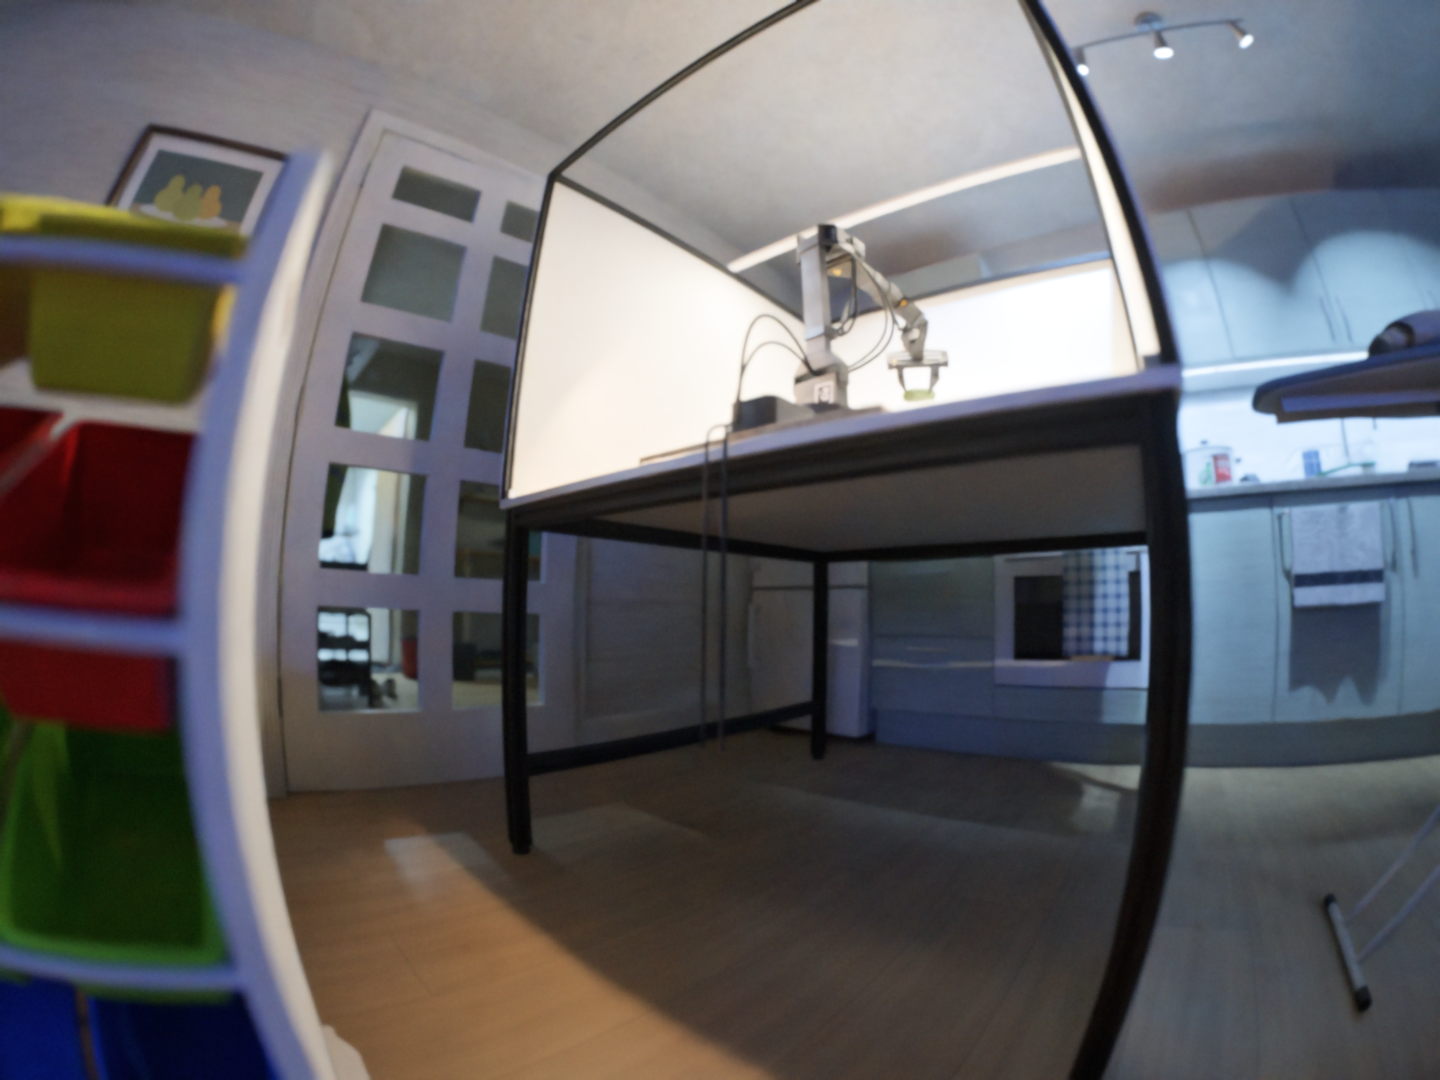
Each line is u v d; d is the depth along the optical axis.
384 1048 0.420
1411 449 1.144
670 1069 0.485
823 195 2.261
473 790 1.457
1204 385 1.792
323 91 1.145
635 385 1.479
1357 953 0.327
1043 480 0.821
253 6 0.785
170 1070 0.167
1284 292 1.348
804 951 0.764
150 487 0.329
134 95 0.629
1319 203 1.164
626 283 1.464
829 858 1.132
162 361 0.219
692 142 1.934
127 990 0.137
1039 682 1.758
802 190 2.234
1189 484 1.682
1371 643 0.984
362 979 0.542
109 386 0.199
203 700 0.180
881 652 2.179
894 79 1.536
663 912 0.890
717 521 1.336
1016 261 2.425
